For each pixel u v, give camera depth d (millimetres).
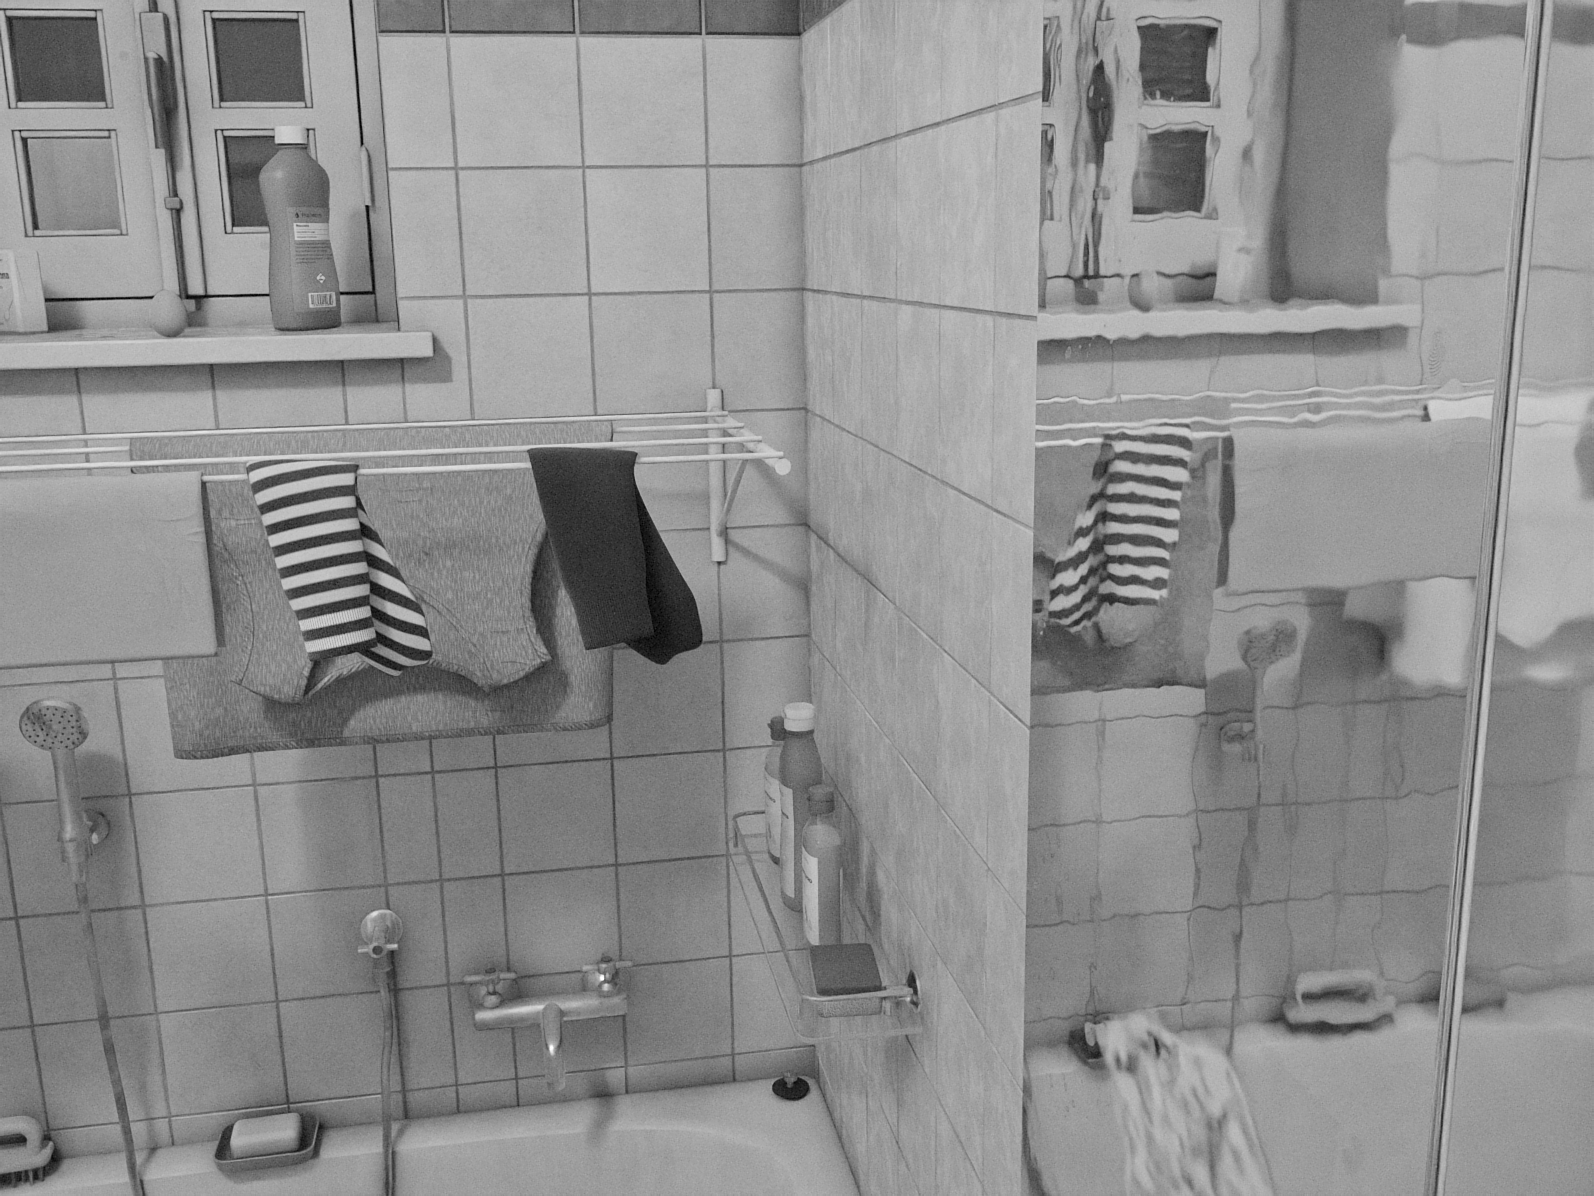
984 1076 1282
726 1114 2024
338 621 1329
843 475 1705
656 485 1900
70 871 1800
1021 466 1092
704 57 1798
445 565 1600
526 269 1814
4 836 1852
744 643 1968
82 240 1978
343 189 2022
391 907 1960
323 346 1752
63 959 1897
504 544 1605
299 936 1946
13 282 1862
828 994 1454
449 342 1817
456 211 1785
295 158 1823
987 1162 1285
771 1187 1932
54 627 1319
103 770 1854
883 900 1627
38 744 1755
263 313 2042
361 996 1979
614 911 2018
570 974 2026
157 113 1905
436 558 1597
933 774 1389
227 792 1888
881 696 1580
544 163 1791
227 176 2000
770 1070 2112
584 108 1785
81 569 1310
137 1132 1965
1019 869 1152
